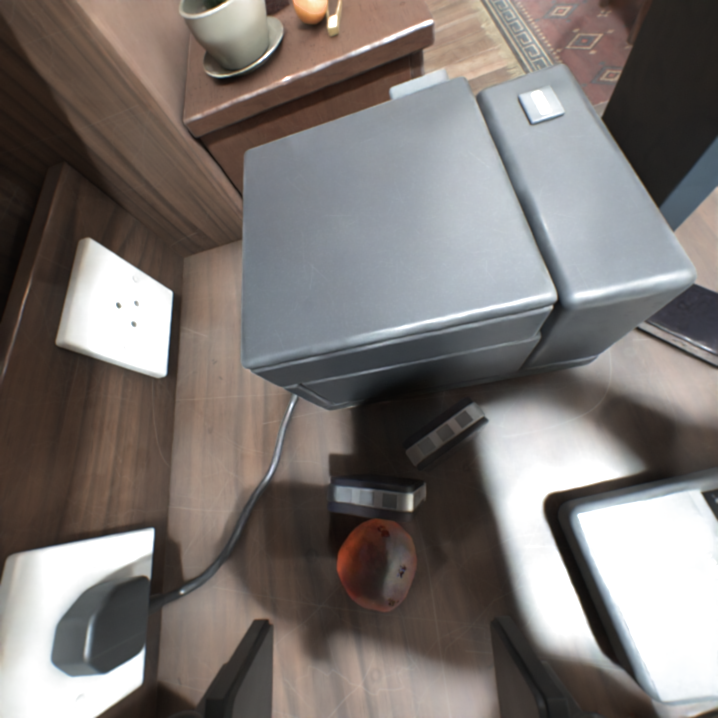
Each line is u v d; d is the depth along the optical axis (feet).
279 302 0.514
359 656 0.669
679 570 0.526
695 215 0.813
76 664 0.533
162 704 0.725
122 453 0.793
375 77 1.790
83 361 0.755
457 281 0.452
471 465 0.741
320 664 0.680
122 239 0.951
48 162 0.829
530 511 0.684
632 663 0.510
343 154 0.596
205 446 0.922
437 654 0.640
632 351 0.741
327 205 0.562
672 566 0.530
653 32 0.729
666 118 0.698
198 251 1.192
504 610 0.638
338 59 1.650
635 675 0.508
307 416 0.878
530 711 0.293
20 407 0.618
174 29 2.021
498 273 0.441
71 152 0.816
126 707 0.669
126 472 0.791
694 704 0.538
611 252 0.446
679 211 0.738
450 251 0.471
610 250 0.447
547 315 0.454
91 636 0.542
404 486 0.479
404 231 0.503
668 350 0.725
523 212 0.515
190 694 0.719
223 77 1.849
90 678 0.593
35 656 0.529
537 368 0.717
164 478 0.892
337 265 0.512
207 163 2.016
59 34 0.621
